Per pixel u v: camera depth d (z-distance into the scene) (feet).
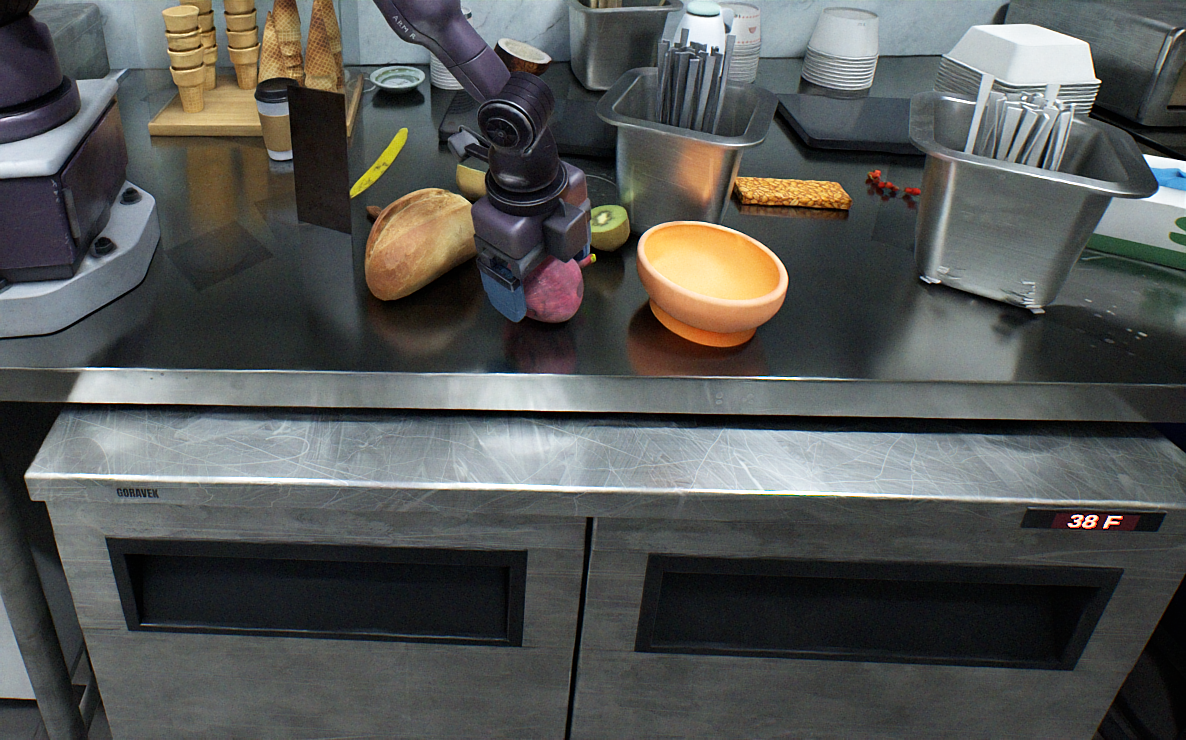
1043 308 2.091
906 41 4.041
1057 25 3.513
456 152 2.147
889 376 1.874
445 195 2.367
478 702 2.212
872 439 1.909
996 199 1.999
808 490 1.778
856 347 1.975
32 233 2.074
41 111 2.141
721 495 1.782
